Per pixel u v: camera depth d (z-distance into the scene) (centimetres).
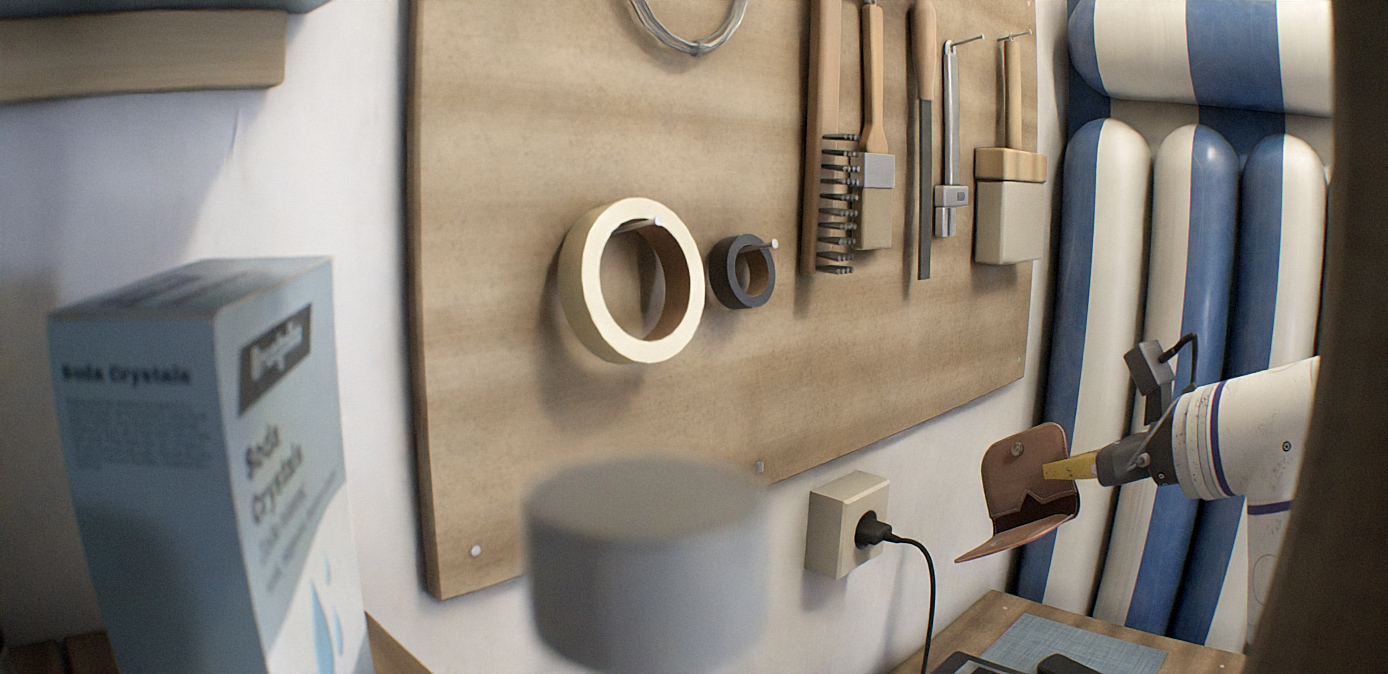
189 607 20.5
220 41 36.4
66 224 33.6
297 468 26.9
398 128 46.6
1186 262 96.7
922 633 103.4
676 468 11.1
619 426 59.2
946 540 103.4
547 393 54.5
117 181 35.4
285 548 24.6
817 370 74.8
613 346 52.0
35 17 28.8
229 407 20.4
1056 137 114.4
